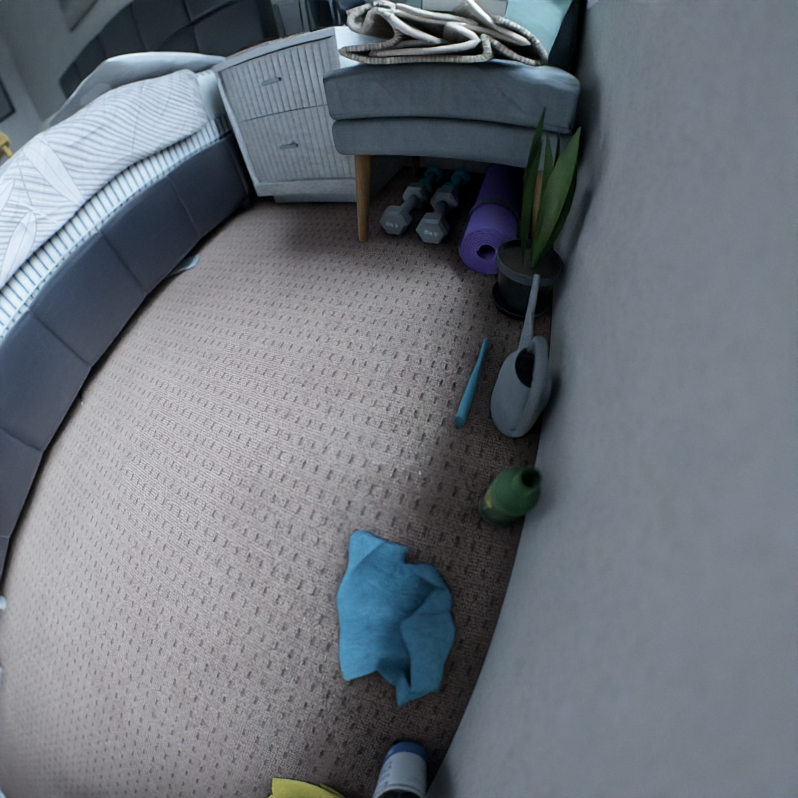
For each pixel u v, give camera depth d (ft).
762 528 0.197
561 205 1.308
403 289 2.228
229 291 2.437
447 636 1.073
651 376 0.581
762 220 0.234
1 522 1.047
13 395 1.186
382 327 2.052
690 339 0.443
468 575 1.279
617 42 0.683
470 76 1.188
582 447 0.929
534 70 1.064
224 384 1.924
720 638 0.185
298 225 2.891
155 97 1.452
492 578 1.261
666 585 0.334
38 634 0.933
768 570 0.165
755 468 0.237
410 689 0.931
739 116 0.216
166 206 2.086
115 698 0.843
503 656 0.889
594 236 1.195
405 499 1.486
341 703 0.991
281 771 0.765
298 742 0.869
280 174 2.772
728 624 0.185
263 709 0.956
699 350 0.411
